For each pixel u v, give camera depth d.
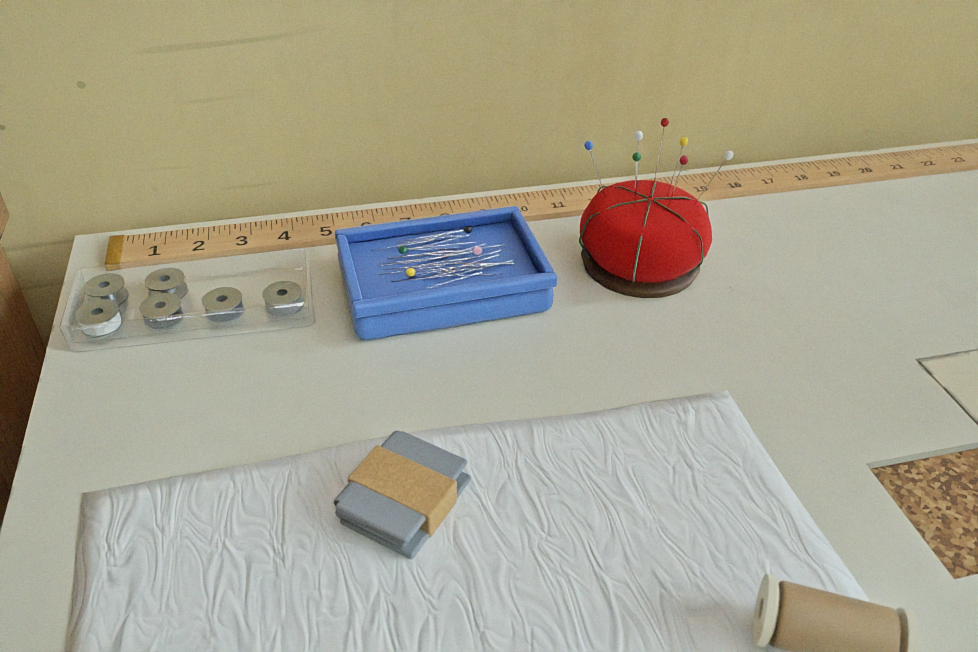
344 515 0.339
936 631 0.312
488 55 0.525
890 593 0.324
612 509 0.352
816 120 0.618
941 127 0.651
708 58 0.563
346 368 0.418
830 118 0.620
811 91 0.600
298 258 0.490
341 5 0.484
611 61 0.548
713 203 0.547
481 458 0.372
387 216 0.518
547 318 0.451
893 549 0.340
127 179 0.521
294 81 0.506
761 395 0.408
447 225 0.481
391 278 0.447
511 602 0.317
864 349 0.436
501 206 0.530
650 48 0.548
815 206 0.546
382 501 0.335
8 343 0.486
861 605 0.292
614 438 0.383
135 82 0.484
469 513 0.349
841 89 0.605
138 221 0.541
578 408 0.399
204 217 0.550
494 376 0.415
